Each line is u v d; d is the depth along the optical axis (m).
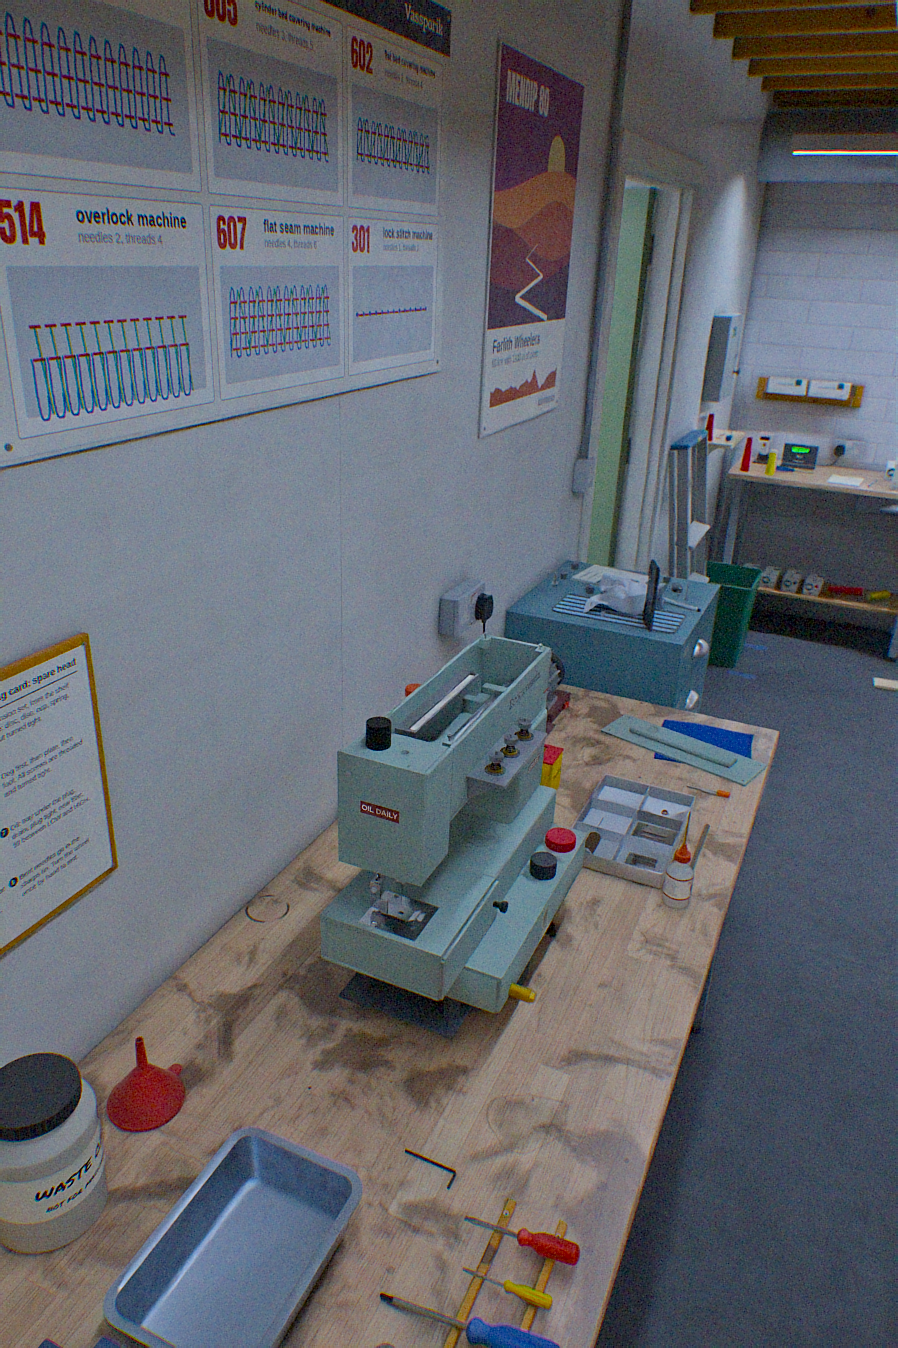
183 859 1.338
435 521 1.888
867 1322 1.799
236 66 1.102
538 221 2.044
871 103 4.335
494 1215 1.045
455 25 1.559
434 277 1.658
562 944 1.457
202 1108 1.158
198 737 1.312
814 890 3.027
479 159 1.739
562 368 2.409
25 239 0.891
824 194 4.578
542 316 2.184
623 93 2.326
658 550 4.054
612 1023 1.311
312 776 1.637
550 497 2.536
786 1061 2.377
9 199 0.867
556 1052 1.260
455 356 1.817
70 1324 0.924
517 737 1.195
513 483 2.253
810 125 4.194
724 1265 1.890
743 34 3.076
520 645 1.392
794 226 4.680
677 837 1.683
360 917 1.166
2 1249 0.989
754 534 5.293
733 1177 2.072
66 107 0.903
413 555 1.827
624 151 2.465
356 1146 1.118
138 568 1.133
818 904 2.962
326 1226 1.021
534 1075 1.224
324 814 1.707
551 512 2.571
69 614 1.047
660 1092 1.207
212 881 1.418
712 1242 1.933
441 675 1.291
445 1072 1.223
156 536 1.150
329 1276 0.976
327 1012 1.310
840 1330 1.784
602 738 2.079
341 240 1.372
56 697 1.040
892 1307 1.827
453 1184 1.077
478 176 1.750
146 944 1.300
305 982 1.361
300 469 1.408
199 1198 0.990
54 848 1.085
